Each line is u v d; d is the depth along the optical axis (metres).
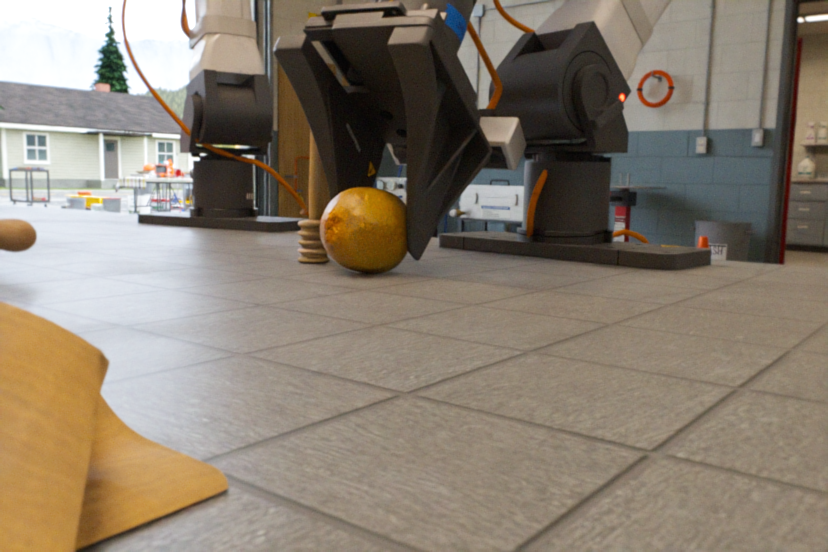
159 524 0.117
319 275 0.417
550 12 6.481
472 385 0.200
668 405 0.186
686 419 0.175
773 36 5.388
